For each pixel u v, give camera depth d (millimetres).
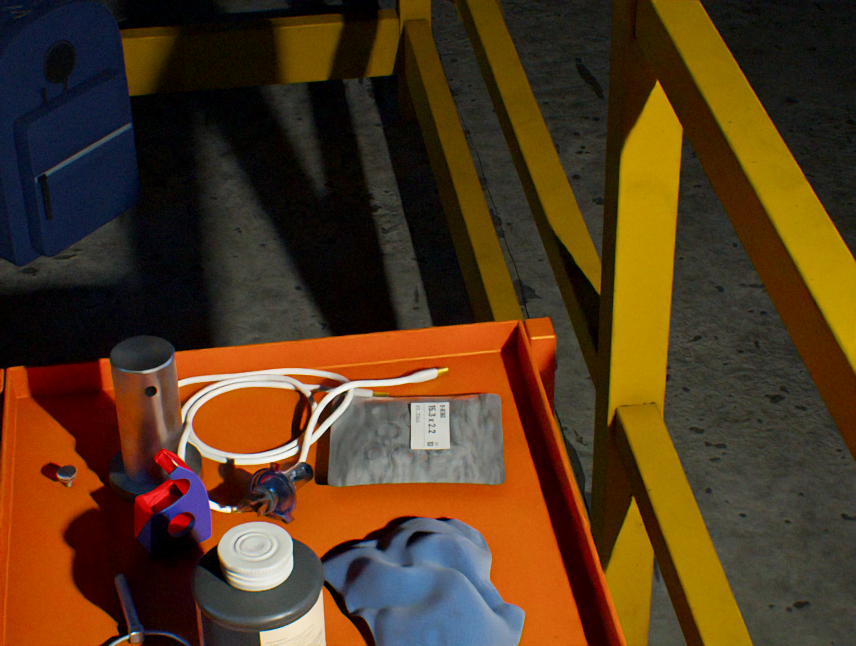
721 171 1505
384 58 3673
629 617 2169
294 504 1489
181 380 1648
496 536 1485
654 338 1953
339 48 3648
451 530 1465
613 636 1369
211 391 1634
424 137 3471
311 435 1575
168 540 1463
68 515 1513
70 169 3310
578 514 1463
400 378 1640
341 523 1500
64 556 1473
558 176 2382
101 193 3393
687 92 1586
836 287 1313
